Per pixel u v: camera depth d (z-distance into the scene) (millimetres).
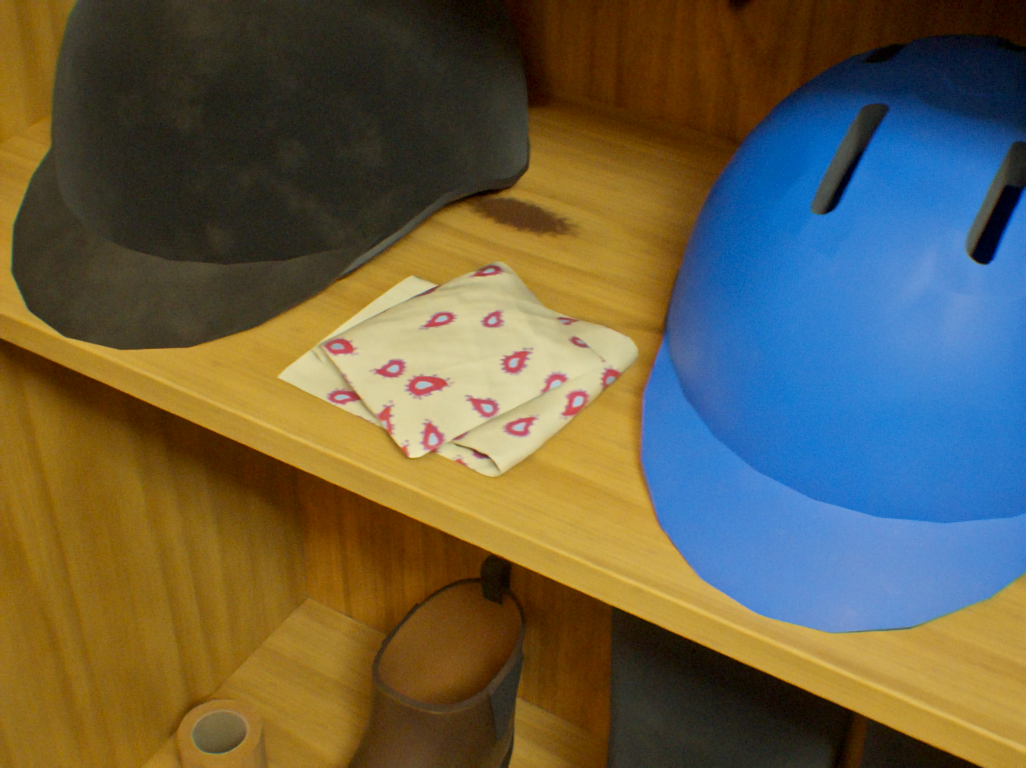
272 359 677
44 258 714
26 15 809
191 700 1193
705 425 607
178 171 671
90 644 1050
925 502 561
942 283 538
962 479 555
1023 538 565
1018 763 520
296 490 1225
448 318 660
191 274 690
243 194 674
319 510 1226
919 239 542
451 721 1013
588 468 623
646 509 605
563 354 645
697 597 568
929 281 538
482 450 613
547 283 726
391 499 624
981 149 554
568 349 648
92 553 1018
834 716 840
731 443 594
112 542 1033
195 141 665
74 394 947
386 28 681
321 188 680
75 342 685
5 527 932
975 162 551
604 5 836
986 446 549
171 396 666
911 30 751
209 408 656
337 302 711
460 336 650
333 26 669
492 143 742
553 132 840
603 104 866
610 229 764
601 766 1167
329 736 1185
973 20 733
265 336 690
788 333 562
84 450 974
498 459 610
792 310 560
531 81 889
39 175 757
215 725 1117
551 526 596
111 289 693
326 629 1271
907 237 543
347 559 1242
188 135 665
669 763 842
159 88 664
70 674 1042
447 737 1017
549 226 765
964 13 733
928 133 561
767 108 817
